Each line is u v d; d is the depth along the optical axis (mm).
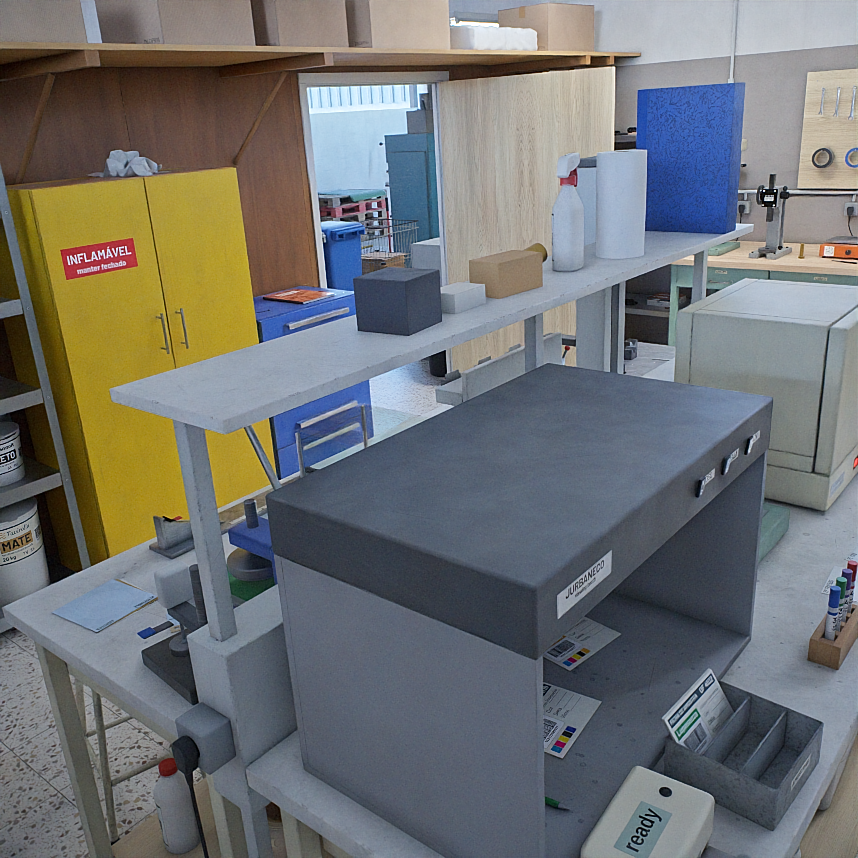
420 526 1012
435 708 1037
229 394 1148
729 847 1111
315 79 4481
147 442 3500
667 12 5466
